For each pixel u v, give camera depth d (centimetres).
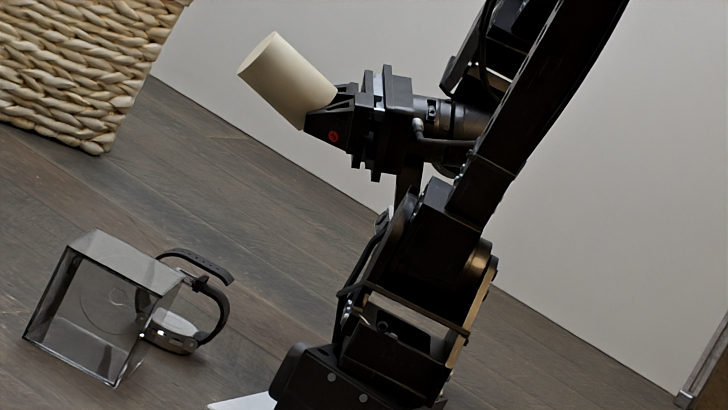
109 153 187.3
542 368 191.7
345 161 226.8
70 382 122.6
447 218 127.5
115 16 177.6
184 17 235.7
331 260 190.9
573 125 215.2
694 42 209.4
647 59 211.6
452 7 221.1
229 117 233.2
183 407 128.7
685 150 209.9
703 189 209.1
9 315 128.9
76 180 171.3
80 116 180.7
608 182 213.5
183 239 170.2
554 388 186.2
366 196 225.7
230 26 233.0
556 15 119.6
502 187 126.3
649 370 211.7
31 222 152.0
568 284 215.5
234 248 176.2
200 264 137.9
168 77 236.6
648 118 211.6
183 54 235.8
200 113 229.9
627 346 212.7
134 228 165.6
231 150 218.1
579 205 214.9
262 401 133.2
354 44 226.2
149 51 180.5
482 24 150.1
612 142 213.3
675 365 210.5
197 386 134.2
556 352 201.9
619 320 213.1
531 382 183.9
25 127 178.7
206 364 139.8
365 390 125.2
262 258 177.8
